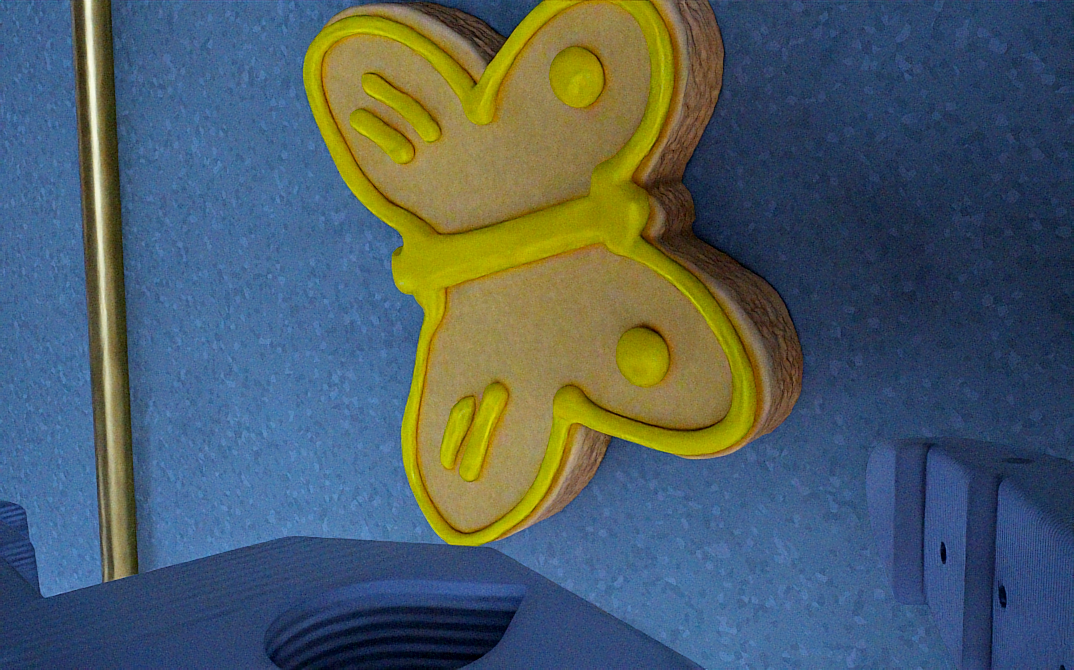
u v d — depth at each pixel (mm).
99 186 266
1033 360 172
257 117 243
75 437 293
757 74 187
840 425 189
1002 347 174
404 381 235
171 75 254
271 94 240
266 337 253
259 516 263
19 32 278
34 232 288
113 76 263
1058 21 163
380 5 209
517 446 210
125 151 266
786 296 190
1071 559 77
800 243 188
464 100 200
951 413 180
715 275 187
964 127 172
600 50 188
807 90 183
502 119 200
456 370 214
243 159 247
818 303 188
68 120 274
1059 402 171
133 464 283
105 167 266
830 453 191
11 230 292
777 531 198
